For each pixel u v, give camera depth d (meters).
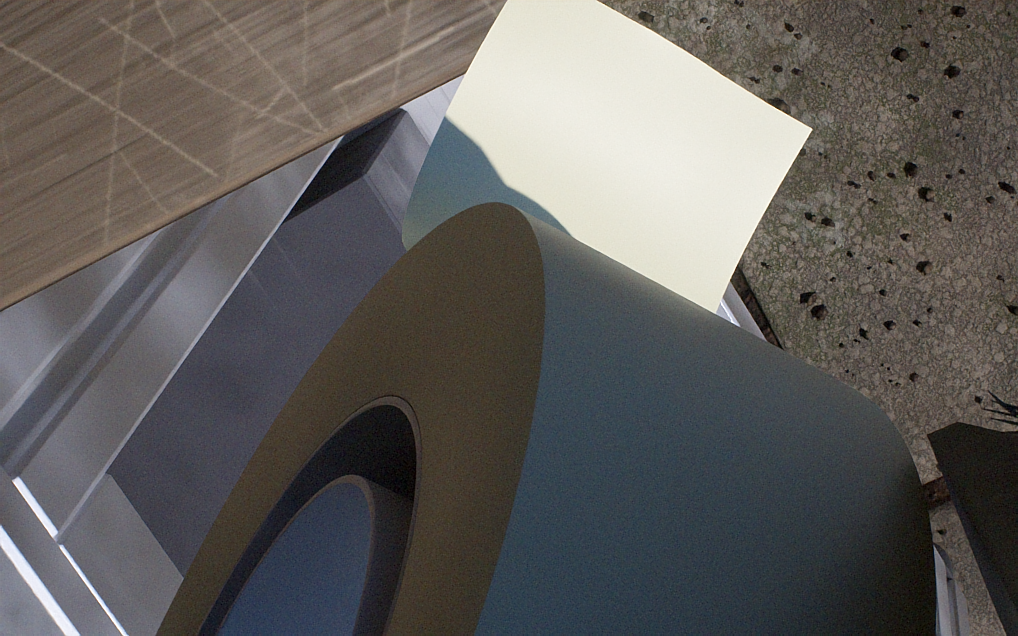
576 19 0.127
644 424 0.091
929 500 1.241
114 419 0.480
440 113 1.034
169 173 0.370
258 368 0.977
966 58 1.152
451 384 0.100
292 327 0.969
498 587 0.083
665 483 0.089
